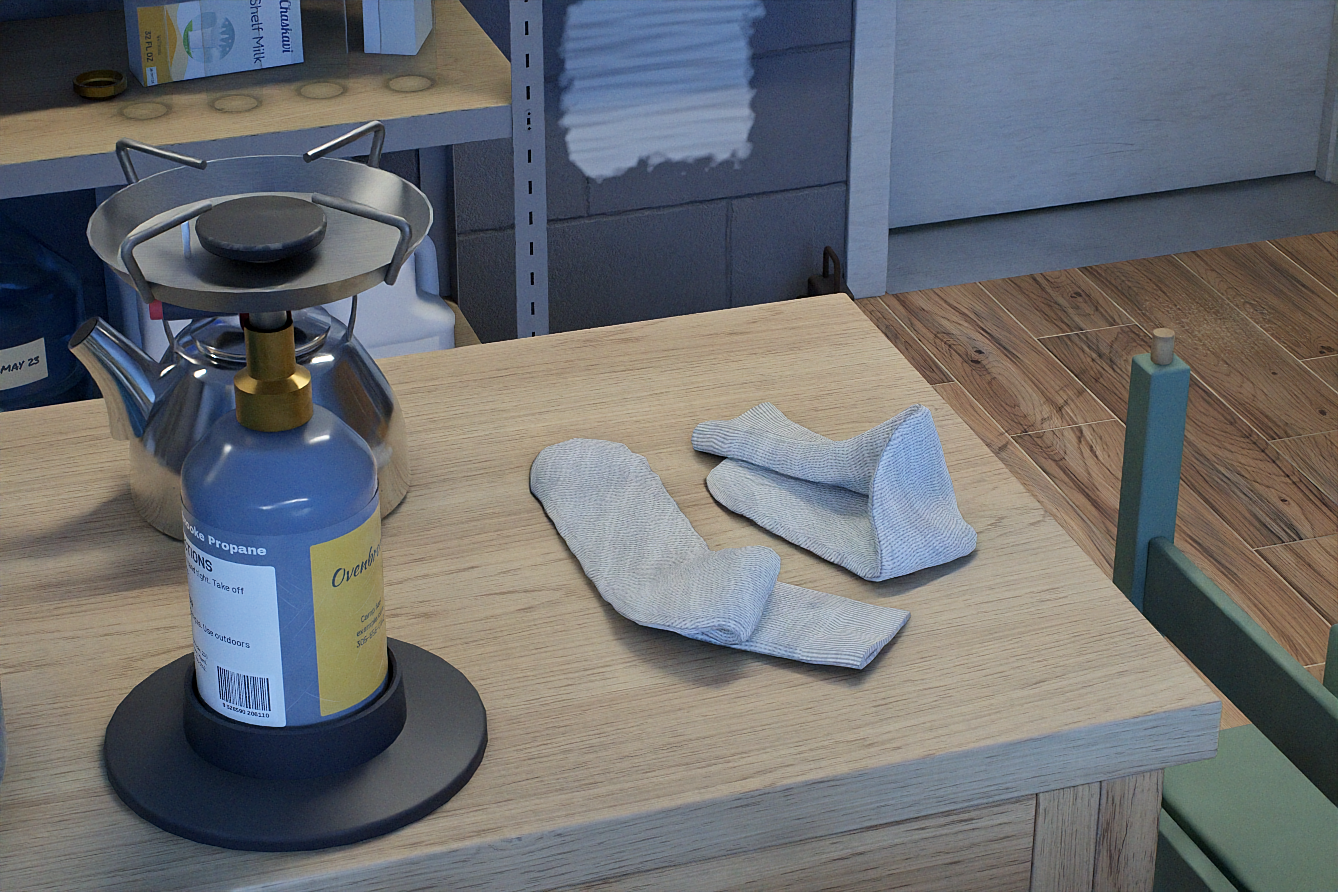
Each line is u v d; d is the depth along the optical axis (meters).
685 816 1.467
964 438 1.816
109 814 1.456
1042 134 4.224
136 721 1.512
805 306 1.987
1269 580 3.350
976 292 4.048
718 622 1.564
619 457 1.775
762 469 1.761
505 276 3.849
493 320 3.873
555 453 1.778
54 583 1.657
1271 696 1.966
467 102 3.234
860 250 3.991
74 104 3.226
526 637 1.605
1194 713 1.547
